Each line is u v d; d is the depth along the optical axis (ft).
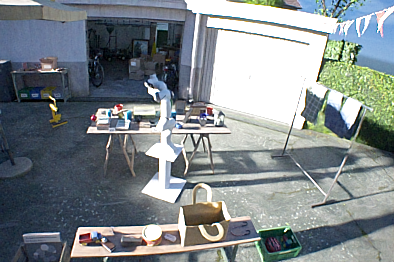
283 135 15.147
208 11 15.269
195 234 4.962
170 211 8.015
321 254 6.611
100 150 11.048
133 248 4.867
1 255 5.305
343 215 8.366
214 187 9.554
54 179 8.540
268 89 16.894
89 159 10.219
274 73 16.254
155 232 5.101
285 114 17.056
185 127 9.259
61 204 7.415
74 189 8.248
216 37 16.985
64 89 15.806
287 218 8.156
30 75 15.877
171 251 4.947
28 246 5.104
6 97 14.834
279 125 16.716
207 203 5.527
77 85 17.252
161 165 8.527
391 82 12.718
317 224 7.892
